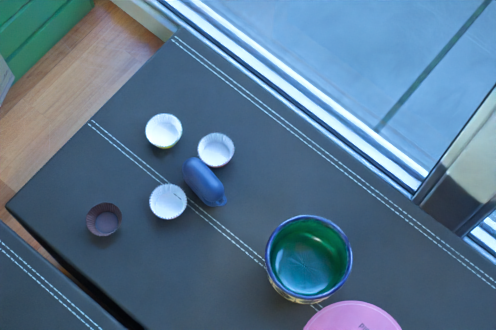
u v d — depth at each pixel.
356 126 1.218
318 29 1.365
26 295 0.897
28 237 1.244
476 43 1.363
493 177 0.931
